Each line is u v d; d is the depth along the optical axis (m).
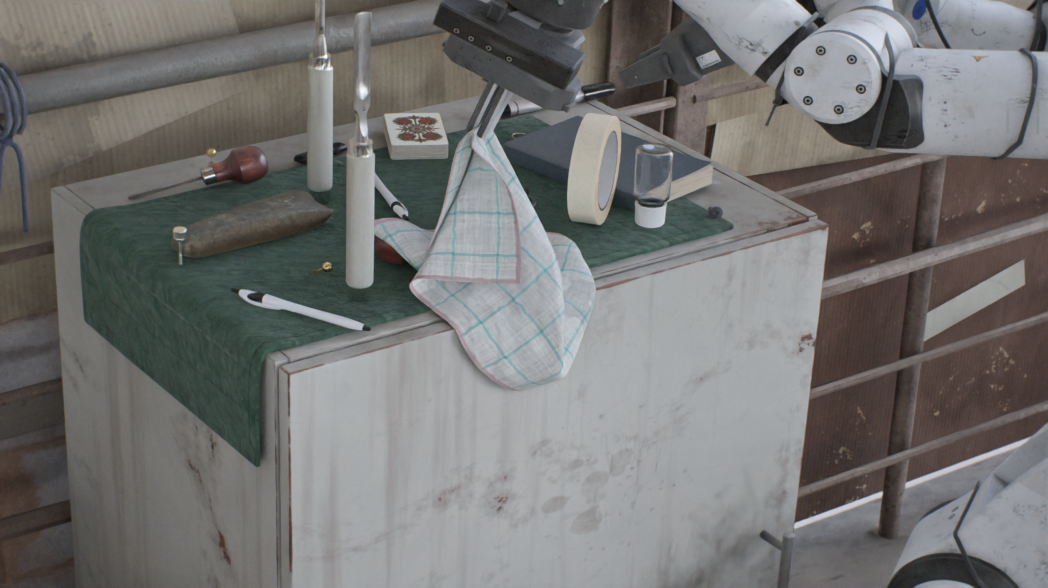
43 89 2.264
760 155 2.990
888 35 1.886
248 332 1.992
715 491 2.328
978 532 2.240
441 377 2.047
